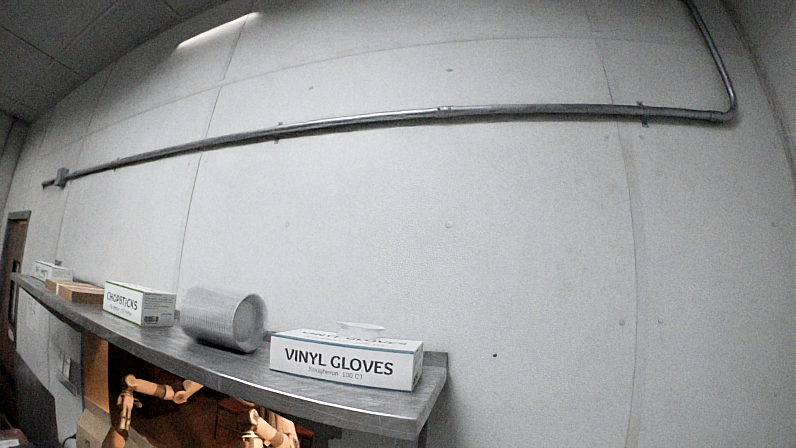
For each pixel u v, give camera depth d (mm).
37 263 860
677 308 513
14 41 1005
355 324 573
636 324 532
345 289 703
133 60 1328
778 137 497
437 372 559
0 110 1637
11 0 743
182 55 1149
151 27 1267
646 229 568
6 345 1370
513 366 579
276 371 469
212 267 816
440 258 668
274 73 933
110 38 1268
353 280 704
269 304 743
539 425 535
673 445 440
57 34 1100
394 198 725
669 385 480
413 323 649
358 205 743
